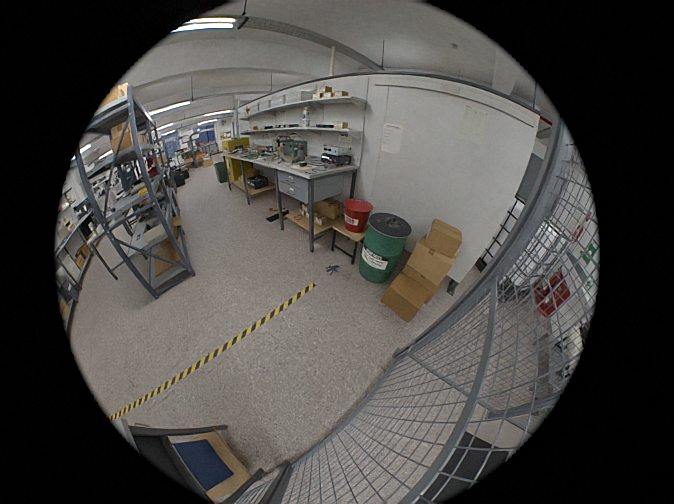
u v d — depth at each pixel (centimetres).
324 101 138.0
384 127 129.7
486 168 85.3
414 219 159.3
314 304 146.4
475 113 67.5
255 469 44.2
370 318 138.0
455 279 150.3
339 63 230.6
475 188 100.4
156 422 43.7
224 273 164.4
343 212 228.4
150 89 117.0
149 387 62.6
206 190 354.0
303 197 158.9
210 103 319.4
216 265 171.9
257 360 105.5
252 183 286.2
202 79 203.3
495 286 36.2
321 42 88.8
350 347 118.8
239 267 172.4
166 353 90.5
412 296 127.7
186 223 237.6
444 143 101.0
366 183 180.0
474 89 55.1
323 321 134.7
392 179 155.3
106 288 112.9
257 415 75.4
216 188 359.3
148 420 40.9
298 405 84.7
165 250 158.7
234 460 39.2
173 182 343.1
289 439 65.8
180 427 50.7
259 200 297.0
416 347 85.3
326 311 141.8
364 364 108.6
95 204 45.4
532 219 24.2
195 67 93.8
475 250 122.3
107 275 128.9
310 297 151.6
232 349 108.5
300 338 122.4
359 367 107.0
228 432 61.1
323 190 162.3
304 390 93.1
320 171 144.0
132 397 47.0
